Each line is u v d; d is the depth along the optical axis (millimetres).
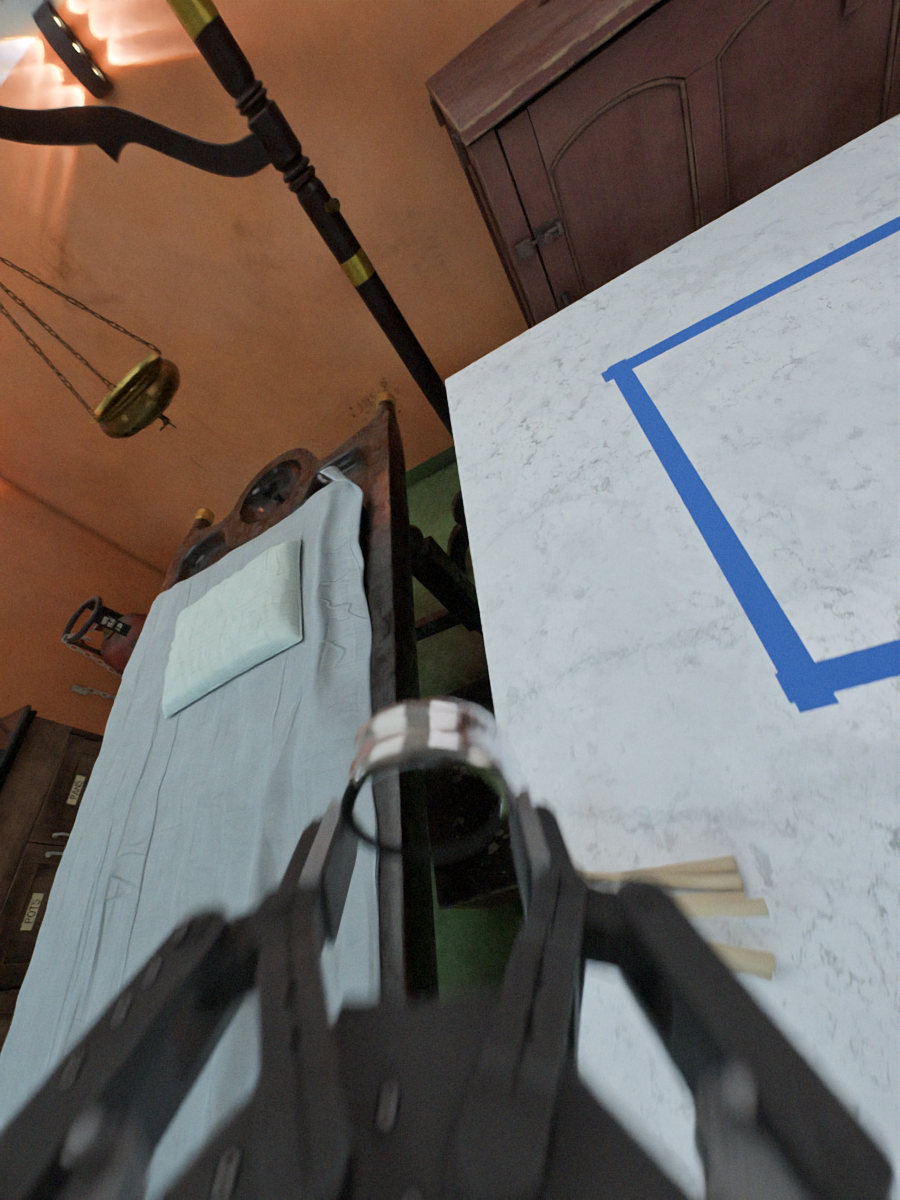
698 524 523
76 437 2088
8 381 1869
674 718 435
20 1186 65
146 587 2679
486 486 740
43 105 1296
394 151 1461
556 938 94
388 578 869
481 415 849
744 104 749
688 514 536
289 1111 66
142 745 980
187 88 1305
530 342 892
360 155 1460
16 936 1379
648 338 727
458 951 1258
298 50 1273
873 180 657
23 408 1961
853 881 323
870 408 490
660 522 549
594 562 567
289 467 1393
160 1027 89
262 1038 79
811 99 750
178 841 787
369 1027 85
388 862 587
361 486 1161
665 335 711
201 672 930
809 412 524
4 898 1392
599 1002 358
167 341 1823
